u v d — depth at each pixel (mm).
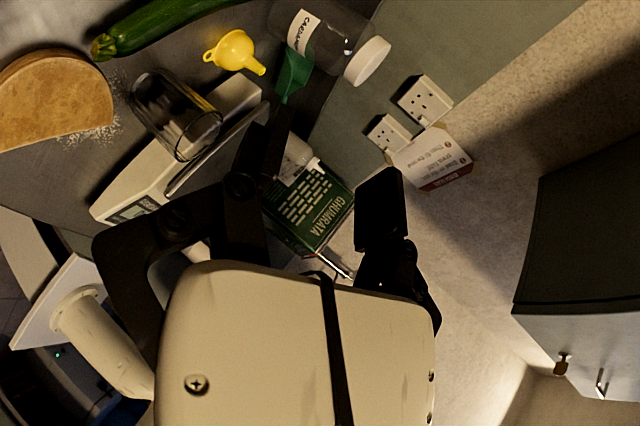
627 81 174
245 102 332
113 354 255
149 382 266
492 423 1019
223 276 55
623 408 477
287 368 51
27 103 77
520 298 290
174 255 718
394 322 79
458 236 754
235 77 333
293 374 51
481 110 413
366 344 67
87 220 246
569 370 291
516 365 1185
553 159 371
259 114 347
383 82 506
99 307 297
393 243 115
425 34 365
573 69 237
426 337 86
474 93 396
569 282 229
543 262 292
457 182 595
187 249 703
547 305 242
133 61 171
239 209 71
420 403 69
